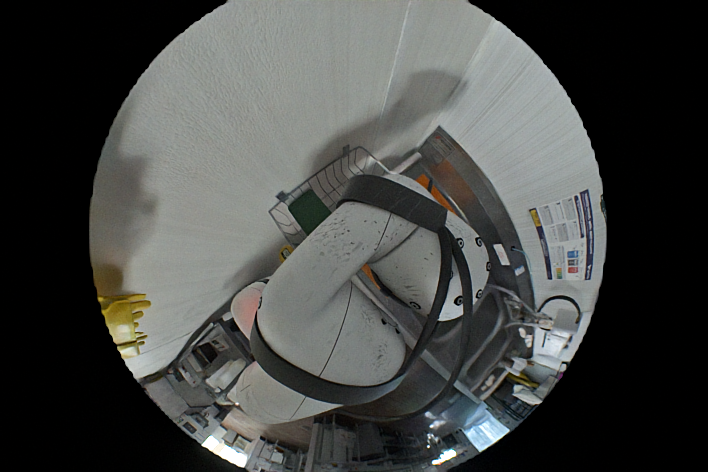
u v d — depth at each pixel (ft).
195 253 0.464
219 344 1.248
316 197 0.868
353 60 0.263
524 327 0.981
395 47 0.236
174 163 0.170
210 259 0.604
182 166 0.200
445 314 0.186
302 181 0.782
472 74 0.430
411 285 0.213
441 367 1.215
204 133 0.196
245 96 0.204
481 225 1.487
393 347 0.204
